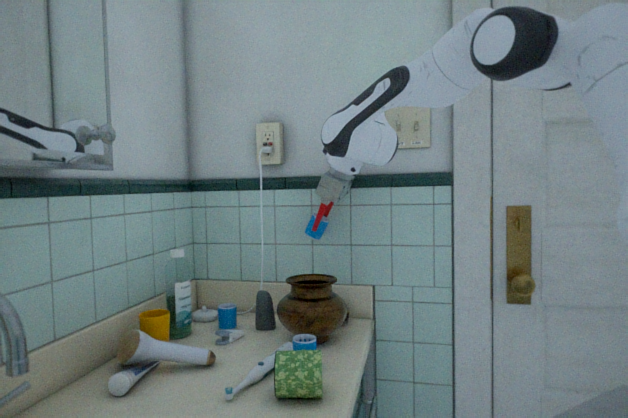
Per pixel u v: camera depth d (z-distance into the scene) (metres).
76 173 0.896
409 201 1.175
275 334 1.099
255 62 1.277
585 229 1.083
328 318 0.976
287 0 1.243
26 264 0.766
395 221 1.187
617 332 1.085
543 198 1.104
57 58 0.676
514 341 1.136
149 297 1.122
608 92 0.550
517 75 0.637
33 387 0.763
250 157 1.296
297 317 0.976
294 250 1.265
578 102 1.071
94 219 0.932
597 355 1.099
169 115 1.243
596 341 1.098
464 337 1.147
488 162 1.110
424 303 1.179
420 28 1.155
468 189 1.126
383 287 1.205
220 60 1.304
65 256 0.852
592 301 1.085
